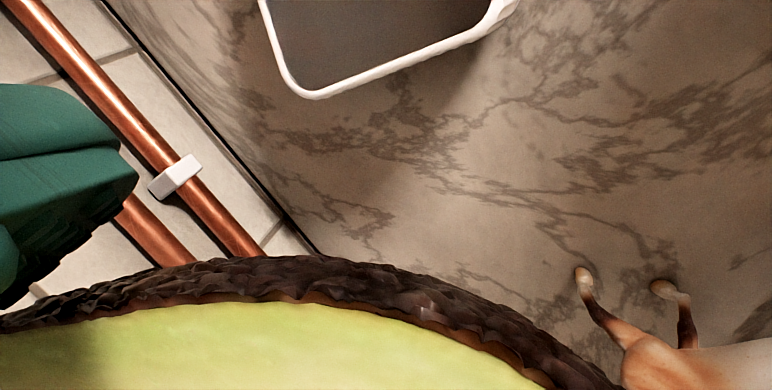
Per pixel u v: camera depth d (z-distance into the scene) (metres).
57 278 0.225
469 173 0.301
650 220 0.286
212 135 0.339
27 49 0.260
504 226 0.313
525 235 0.312
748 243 0.277
